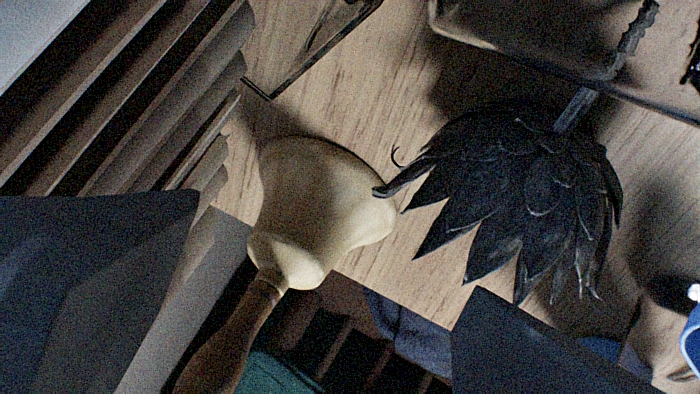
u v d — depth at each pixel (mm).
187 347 1150
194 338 1166
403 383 1286
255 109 489
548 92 390
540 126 359
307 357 1220
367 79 433
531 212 343
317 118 472
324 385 1207
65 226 87
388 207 493
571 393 115
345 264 566
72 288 69
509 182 347
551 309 507
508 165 349
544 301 504
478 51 390
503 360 132
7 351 64
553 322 515
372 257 547
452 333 154
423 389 1181
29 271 69
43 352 64
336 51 428
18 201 90
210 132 327
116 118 266
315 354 1225
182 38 285
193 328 1123
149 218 106
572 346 124
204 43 289
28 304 65
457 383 144
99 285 80
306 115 474
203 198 383
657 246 432
